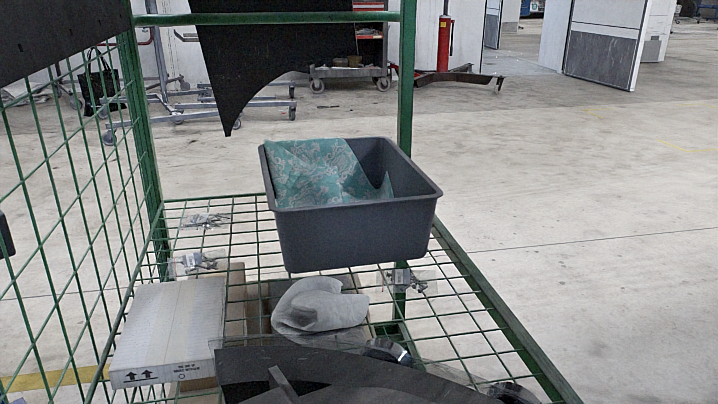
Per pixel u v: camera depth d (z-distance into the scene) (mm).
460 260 942
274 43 1365
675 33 10707
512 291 1974
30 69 511
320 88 5261
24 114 4504
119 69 5362
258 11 1318
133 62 1073
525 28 11750
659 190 2898
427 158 3409
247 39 1350
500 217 2577
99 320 1810
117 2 891
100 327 1774
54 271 2111
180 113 3816
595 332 1747
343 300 755
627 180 3040
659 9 6804
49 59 561
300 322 743
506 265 2151
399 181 1092
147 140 1140
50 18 587
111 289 1988
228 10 1303
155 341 687
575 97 5107
